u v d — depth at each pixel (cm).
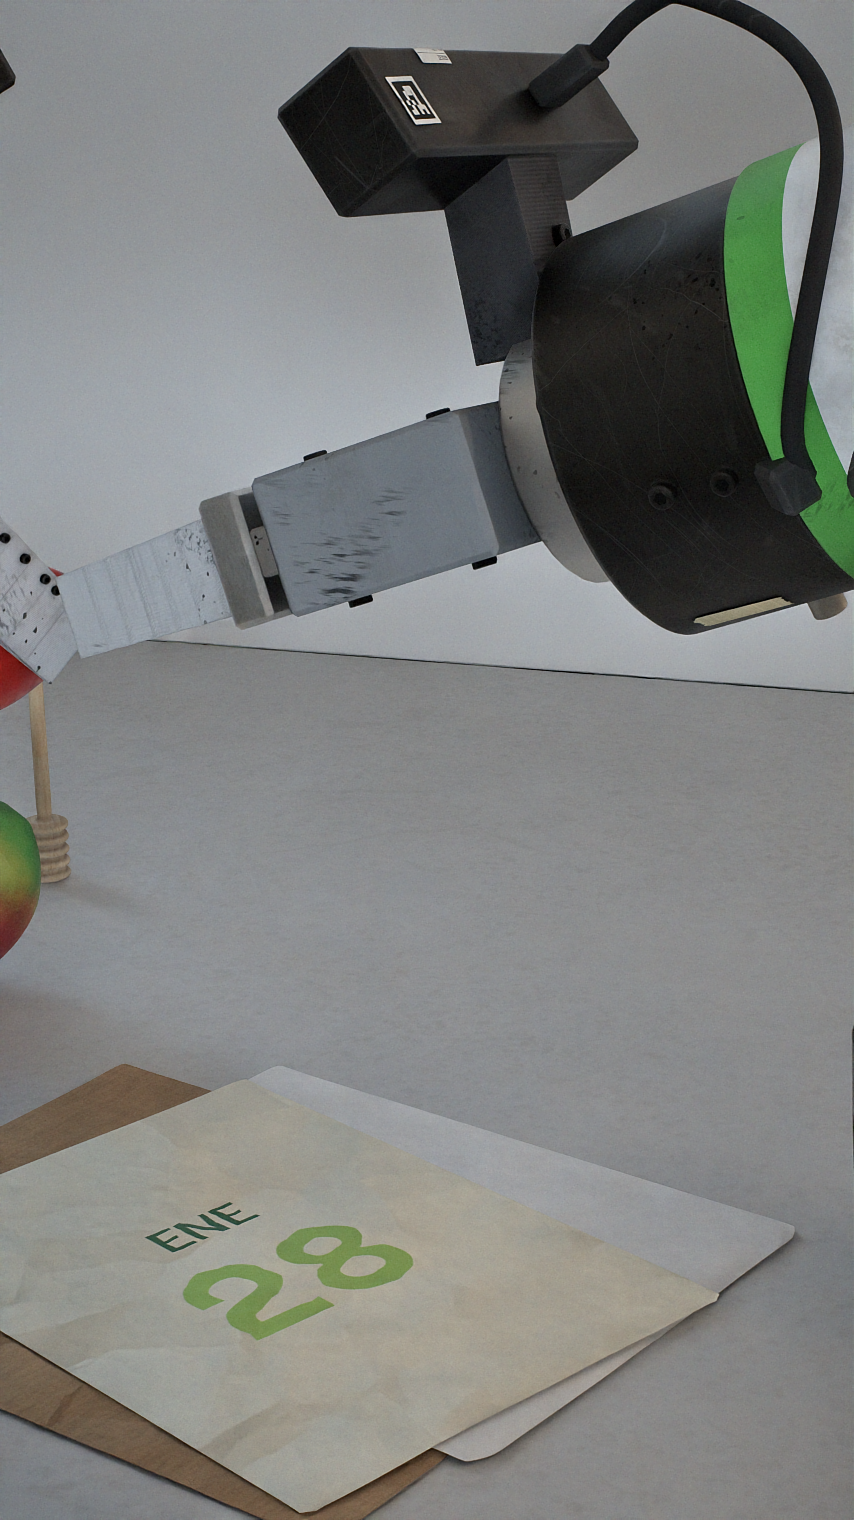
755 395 60.4
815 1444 76.9
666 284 62.0
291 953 112.6
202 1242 88.2
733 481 61.3
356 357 149.6
